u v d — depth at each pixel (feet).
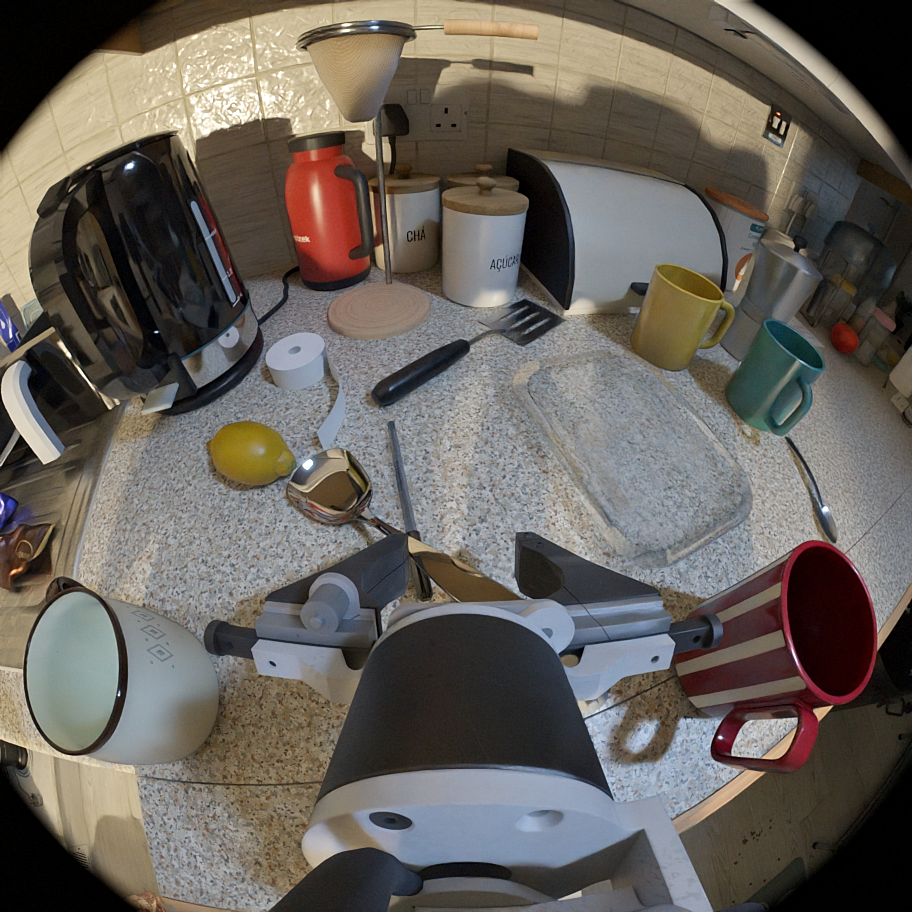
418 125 1.224
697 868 1.719
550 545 0.553
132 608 0.459
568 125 1.330
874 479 0.931
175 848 0.343
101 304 0.653
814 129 1.165
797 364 0.806
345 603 0.349
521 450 0.957
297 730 0.549
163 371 0.809
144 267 0.649
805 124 1.153
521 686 0.195
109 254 0.571
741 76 0.986
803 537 0.796
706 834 1.948
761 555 0.771
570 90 1.171
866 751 1.928
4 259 0.831
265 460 0.780
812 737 0.264
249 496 0.850
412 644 0.244
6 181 0.565
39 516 0.759
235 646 0.338
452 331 1.268
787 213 1.809
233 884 0.325
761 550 0.779
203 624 0.652
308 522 0.816
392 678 0.212
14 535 0.672
